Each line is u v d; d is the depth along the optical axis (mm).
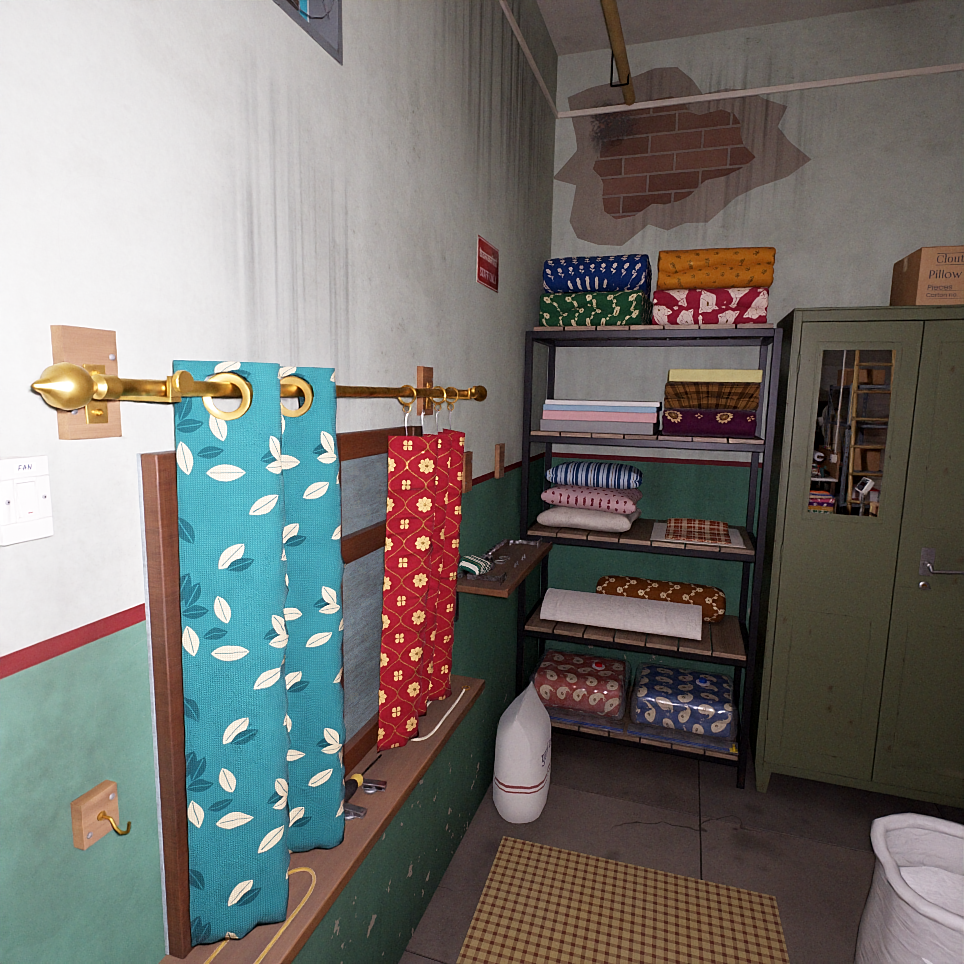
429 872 1966
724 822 2384
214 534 810
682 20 2629
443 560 1538
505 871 2110
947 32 2457
